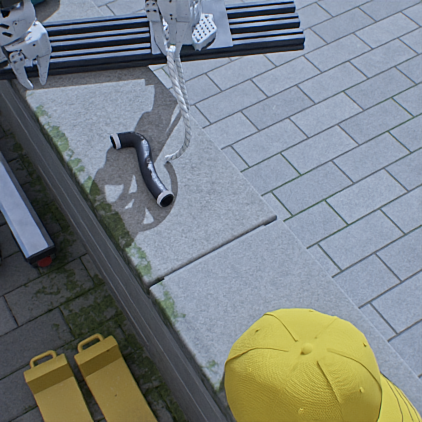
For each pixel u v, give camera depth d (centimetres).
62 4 135.3
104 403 137.9
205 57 122.1
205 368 85.7
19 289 158.6
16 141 188.8
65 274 160.7
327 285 92.5
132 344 148.9
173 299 92.1
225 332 88.7
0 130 191.8
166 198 102.6
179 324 89.7
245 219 100.0
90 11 133.5
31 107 117.2
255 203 101.8
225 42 120.0
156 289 93.2
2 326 152.8
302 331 77.8
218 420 106.8
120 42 123.2
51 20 132.2
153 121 113.6
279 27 124.3
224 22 123.6
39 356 140.3
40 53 97.5
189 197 103.1
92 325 152.1
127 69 122.2
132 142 108.5
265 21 125.1
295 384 73.1
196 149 109.2
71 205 149.8
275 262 95.2
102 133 112.3
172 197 101.5
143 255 96.8
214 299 91.9
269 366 75.4
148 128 112.6
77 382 140.9
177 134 111.5
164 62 122.0
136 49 121.3
